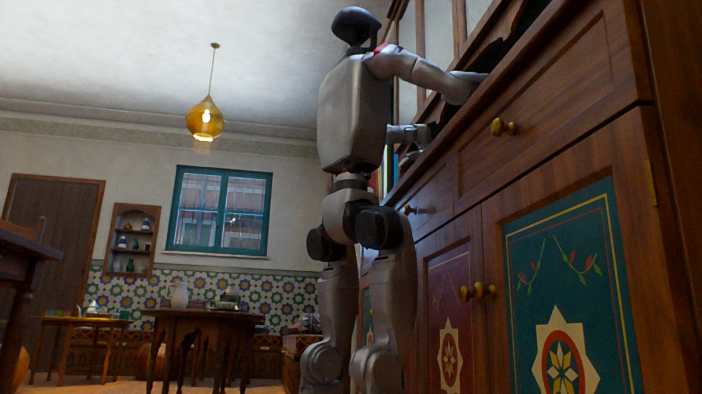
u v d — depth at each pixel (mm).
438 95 1634
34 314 5055
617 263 523
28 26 4086
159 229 5519
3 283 2041
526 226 719
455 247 991
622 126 523
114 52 4413
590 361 554
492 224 818
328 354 1125
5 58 4582
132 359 4501
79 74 4813
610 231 538
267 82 4850
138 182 5630
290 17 3851
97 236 5381
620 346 509
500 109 822
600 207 557
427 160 1158
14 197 5352
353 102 1136
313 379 1119
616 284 522
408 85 2026
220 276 5483
